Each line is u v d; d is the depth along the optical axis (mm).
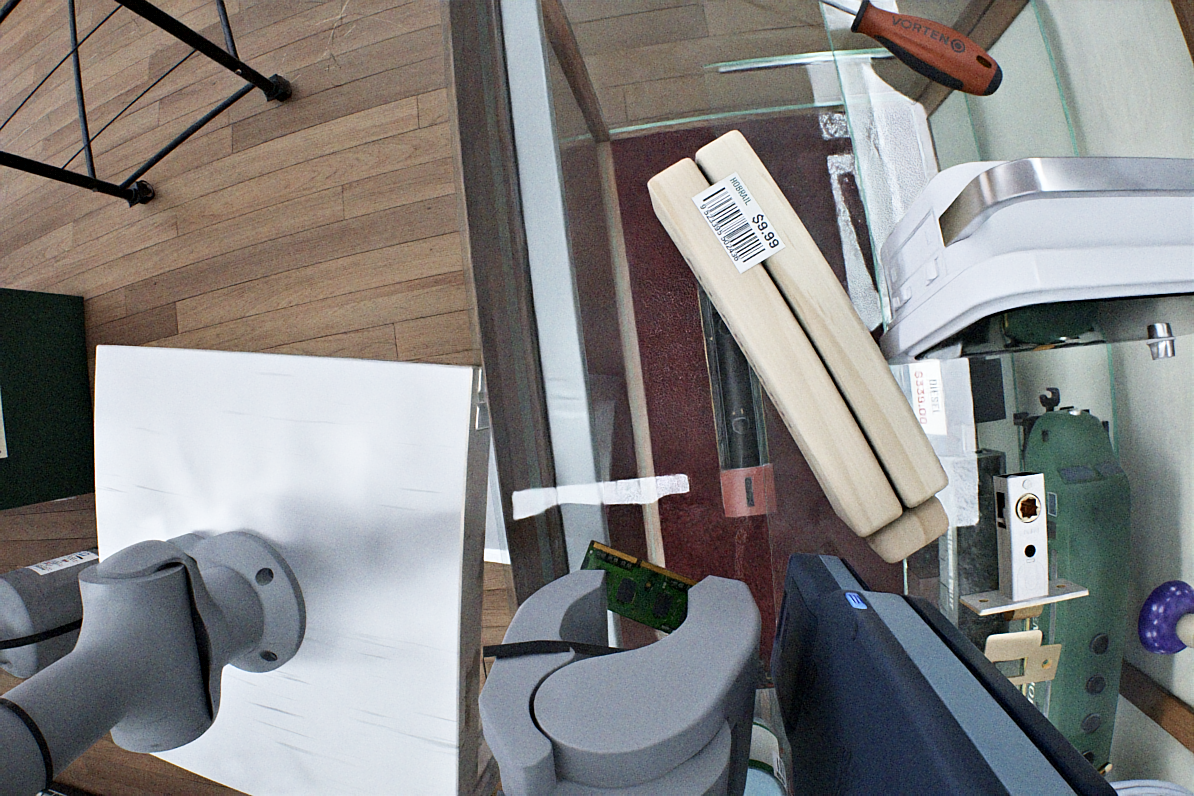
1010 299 158
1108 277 147
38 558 1559
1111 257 147
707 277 248
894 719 128
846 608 186
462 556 392
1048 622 427
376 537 399
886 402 238
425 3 1265
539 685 172
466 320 1292
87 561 1031
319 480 403
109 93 1422
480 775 464
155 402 423
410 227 1299
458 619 395
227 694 430
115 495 436
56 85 1461
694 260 251
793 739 221
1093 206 169
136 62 1403
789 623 260
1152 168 138
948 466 620
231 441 413
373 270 1317
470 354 1295
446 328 1299
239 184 1360
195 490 421
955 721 111
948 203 184
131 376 426
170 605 309
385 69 1288
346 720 413
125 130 1415
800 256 239
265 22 1330
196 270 1392
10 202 1511
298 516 408
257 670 410
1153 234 165
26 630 828
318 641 412
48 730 202
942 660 142
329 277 1335
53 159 1469
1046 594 252
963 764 96
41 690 215
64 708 218
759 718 866
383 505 397
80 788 1621
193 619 354
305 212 1336
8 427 1195
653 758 146
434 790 407
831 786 162
